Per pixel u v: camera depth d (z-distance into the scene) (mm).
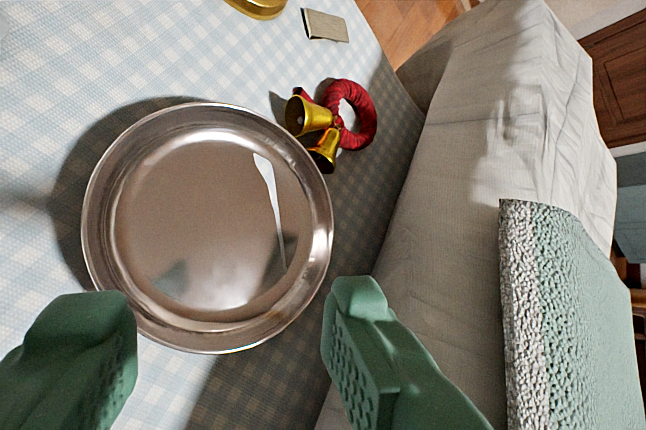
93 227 156
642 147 2453
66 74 176
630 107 2289
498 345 173
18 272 156
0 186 155
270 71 258
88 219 152
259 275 226
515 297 159
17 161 160
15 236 156
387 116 354
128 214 181
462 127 266
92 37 186
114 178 172
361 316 86
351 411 78
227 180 219
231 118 213
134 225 182
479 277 190
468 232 209
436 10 1552
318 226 253
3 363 69
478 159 242
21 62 166
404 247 221
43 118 167
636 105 2268
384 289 227
